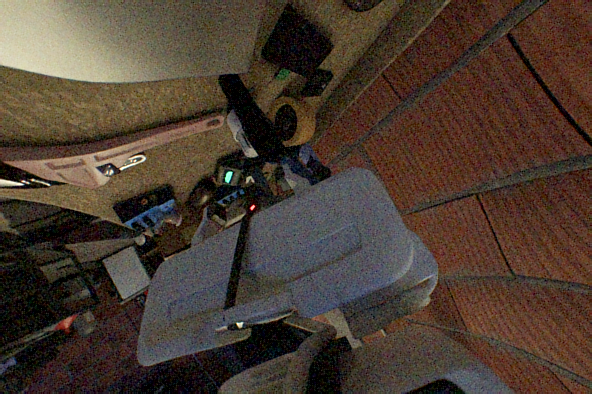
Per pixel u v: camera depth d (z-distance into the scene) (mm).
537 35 183
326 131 479
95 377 2078
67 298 1951
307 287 76
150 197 319
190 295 96
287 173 136
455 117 272
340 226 87
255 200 421
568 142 196
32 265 979
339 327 1120
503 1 189
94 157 158
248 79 227
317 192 104
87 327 1197
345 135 476
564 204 216
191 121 225
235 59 147
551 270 252
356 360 67
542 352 316
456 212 340
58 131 136
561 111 195
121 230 1250
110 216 295
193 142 282
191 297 96
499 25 194
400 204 444
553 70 184
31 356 1459
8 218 835
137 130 185
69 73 89
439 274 429
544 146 207
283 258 91
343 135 481
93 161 161
